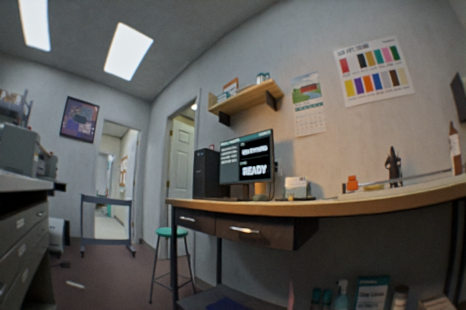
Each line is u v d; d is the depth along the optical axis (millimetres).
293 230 619
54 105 1917
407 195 309
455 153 239
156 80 2921
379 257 706
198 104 2203
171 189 2796
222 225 878
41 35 1127
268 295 1214
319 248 1016
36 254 396
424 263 443
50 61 1670
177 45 2182
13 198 453
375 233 759
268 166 1172
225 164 1460
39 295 482
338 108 1039
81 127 2382
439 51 388
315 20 1194
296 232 627
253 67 1647
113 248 2486
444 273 286
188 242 2976
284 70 1391
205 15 1747
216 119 1935
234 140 1424
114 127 4939
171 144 2899
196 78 2376
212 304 1103
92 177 2513
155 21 1739
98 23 1499
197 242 1904
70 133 2197
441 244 365
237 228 758
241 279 1422
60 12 1047
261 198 848
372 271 719
